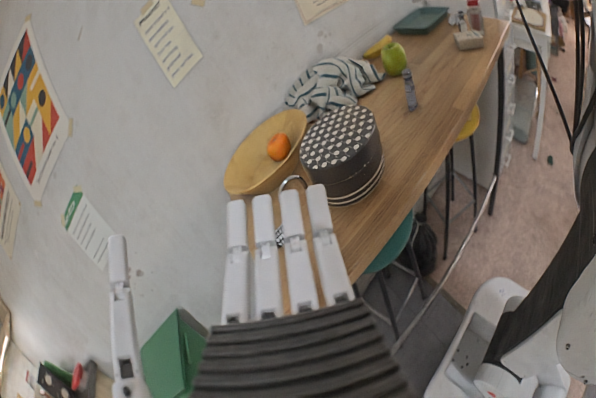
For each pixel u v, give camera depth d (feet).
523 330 0.651
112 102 1.361
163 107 1.645
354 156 1.091
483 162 3.285
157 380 1.585
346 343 0.237
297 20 1.973
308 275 0.410
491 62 1.291
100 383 1.677
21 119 0.676
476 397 1.488
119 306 0.269
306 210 1.415
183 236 2.096
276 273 0.420
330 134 1.297
